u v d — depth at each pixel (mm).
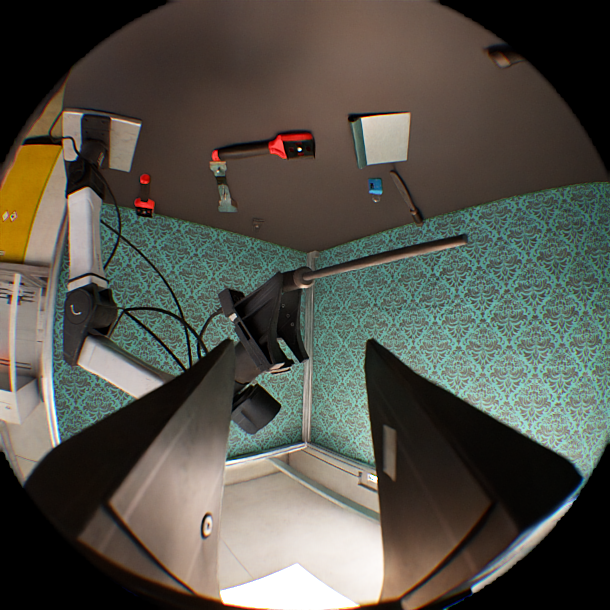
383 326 904
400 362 70
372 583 898
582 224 398
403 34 210
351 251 1056
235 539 1324
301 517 1660
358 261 192
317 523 1580
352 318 1020
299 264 1201
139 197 669
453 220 723
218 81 316
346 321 1042
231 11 179
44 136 824
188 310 855
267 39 241
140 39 182
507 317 579
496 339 598
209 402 65
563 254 454
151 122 385
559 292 464
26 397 909
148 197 648
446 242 117
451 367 694
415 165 530
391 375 66
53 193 930
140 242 755
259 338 333
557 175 403
